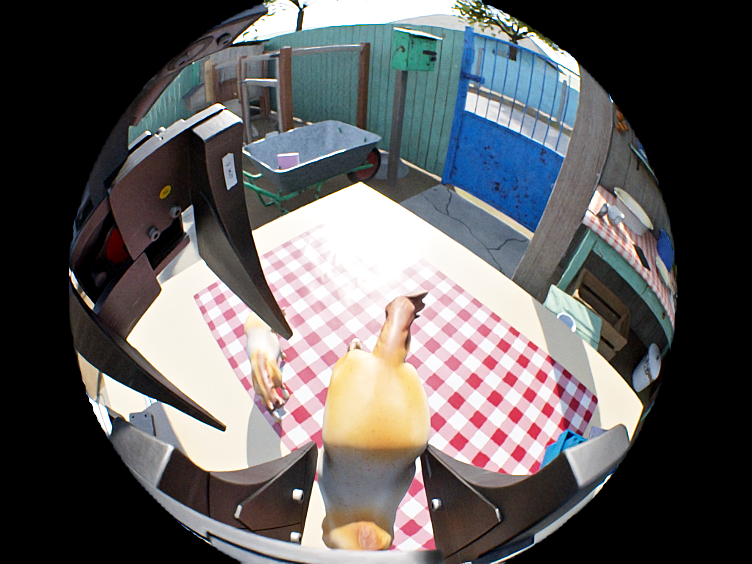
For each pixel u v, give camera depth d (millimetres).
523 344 546
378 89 2399
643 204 1057
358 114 2452
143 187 76
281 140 1903
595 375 489
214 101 2949
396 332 140
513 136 1736
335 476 113
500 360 522
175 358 480
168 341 502
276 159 1932
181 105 3689
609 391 457
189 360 482
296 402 455
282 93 1795
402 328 142
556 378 492
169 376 452
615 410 421
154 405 374
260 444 400
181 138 79
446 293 626
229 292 597
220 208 108
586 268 1693
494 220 2177
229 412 428
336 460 112
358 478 109
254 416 430
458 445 415
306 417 439
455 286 640
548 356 526
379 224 771
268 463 85
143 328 512
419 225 778
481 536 50
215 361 489
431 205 2238
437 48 1692
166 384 103
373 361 131
